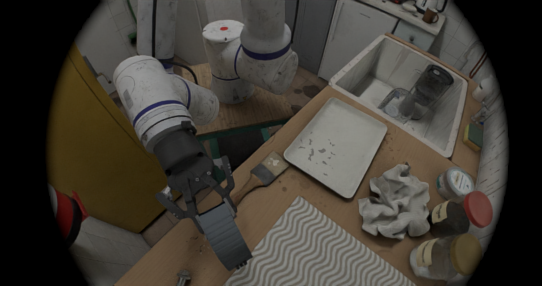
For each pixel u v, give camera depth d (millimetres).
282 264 423
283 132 609
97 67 1609
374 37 1470
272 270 415
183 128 343
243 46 588
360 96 1080
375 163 571
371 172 555
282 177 531
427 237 465
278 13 495
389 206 478
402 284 407
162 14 387
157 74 342
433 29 1155
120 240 902
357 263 430
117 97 1846
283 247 441
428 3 1205
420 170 567
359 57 856
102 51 1562
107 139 696
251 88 890
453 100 844
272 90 685
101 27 1423
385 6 1262
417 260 403
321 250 442
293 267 421
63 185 621
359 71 966
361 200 499
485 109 638
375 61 1106
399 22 1287
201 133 787
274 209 486
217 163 353
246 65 662
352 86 1040
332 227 470
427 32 1207
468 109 735
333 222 476
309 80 2109
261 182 507
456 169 518
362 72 1038
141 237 1192
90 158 675
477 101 773
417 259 404
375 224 474
